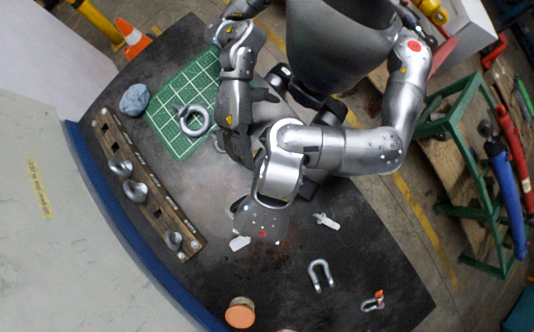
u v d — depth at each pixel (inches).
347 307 20.08
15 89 10.78
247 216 11.51
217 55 20.97
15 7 9.91
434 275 52.74
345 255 20.33
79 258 10.09
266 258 20.34
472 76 32.53
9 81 9.82
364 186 53.93
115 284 11.55
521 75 55.96
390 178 53.99
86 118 20.93
